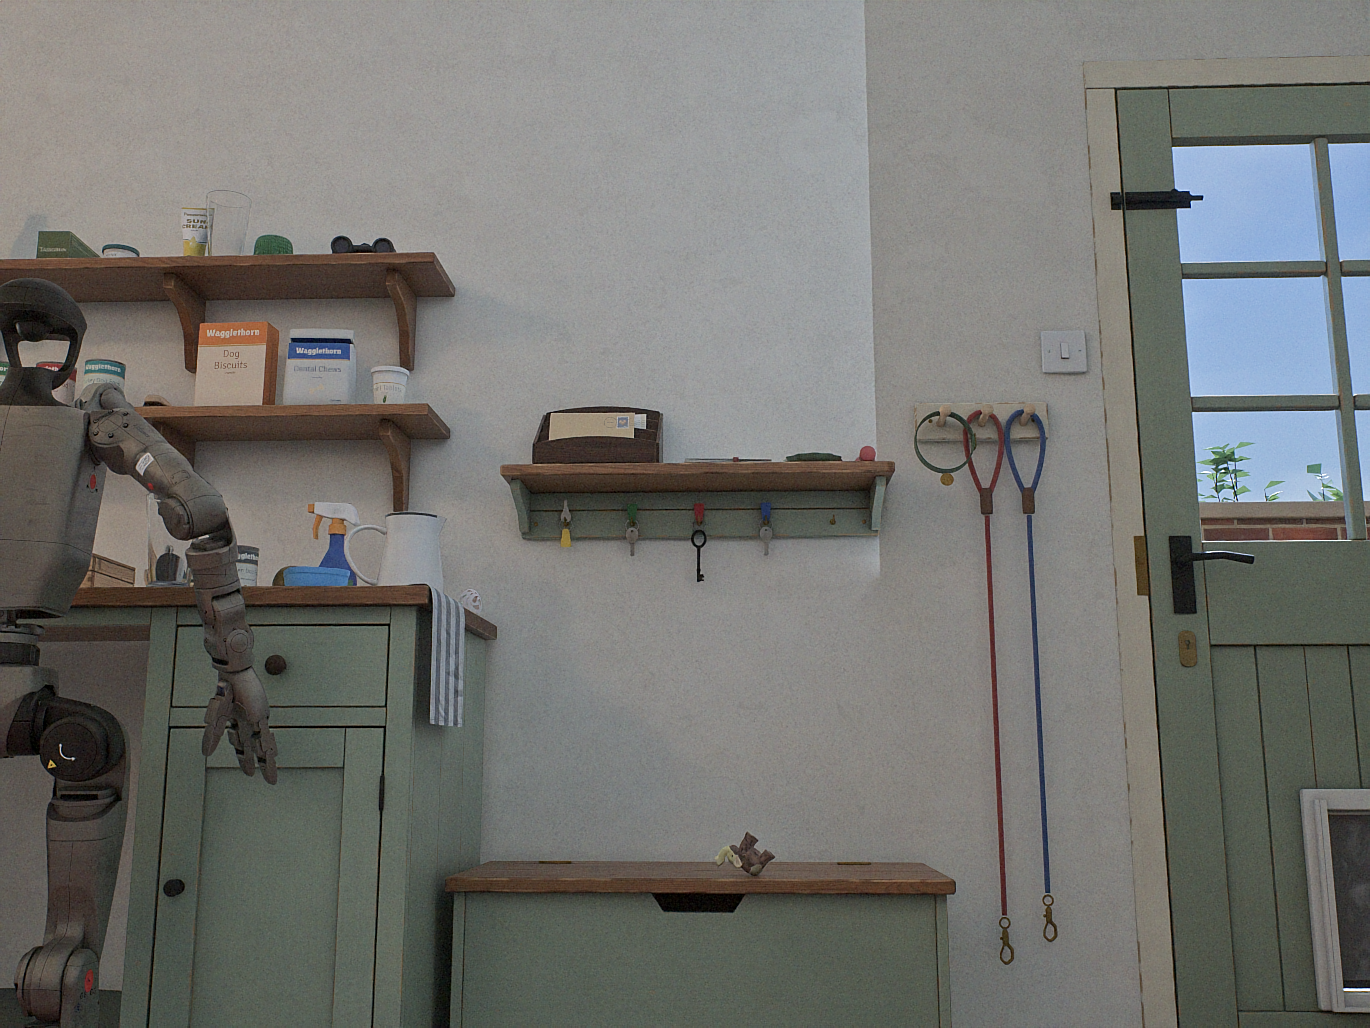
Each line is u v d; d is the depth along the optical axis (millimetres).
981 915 2406
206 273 2554
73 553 1800
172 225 2739
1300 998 2360
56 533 1775
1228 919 2381
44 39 2836
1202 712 2453
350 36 2804
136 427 1823
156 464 1779
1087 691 2474
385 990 1877
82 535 1825
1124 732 2455
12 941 2475
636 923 2066
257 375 2544
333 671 1968
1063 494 2547
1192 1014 2354
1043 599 2510
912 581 2528
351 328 2678
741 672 2510
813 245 2668
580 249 2689
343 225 2722
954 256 2650
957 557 2533
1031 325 2615
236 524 2610
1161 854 2408
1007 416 2563
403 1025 1886
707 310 2651
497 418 2628
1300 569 2496
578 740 2499
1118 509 2533
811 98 2729
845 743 2476
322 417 2463
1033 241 2648
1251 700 2463
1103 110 2691
